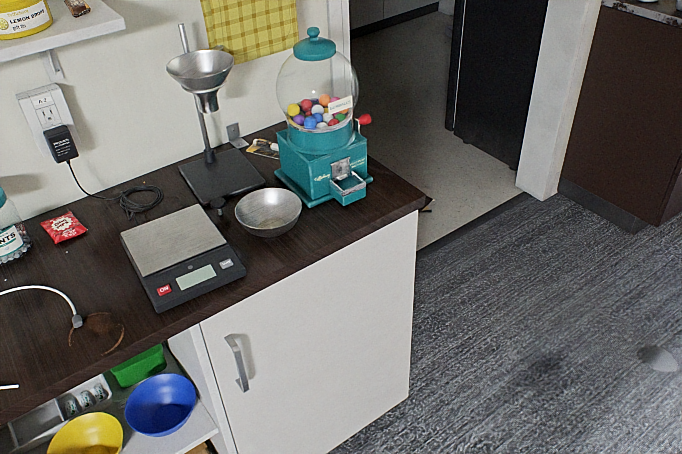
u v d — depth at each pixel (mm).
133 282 1011
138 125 1208
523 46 2234
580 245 2200
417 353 1850
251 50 1175
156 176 1260
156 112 1217
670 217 2159
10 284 1022
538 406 1686
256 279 1003
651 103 1959
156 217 1149
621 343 1843
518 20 2205
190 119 1272
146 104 1195
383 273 1252
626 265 2107
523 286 2052
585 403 1686
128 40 1110
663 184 2043
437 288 2063
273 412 1271
